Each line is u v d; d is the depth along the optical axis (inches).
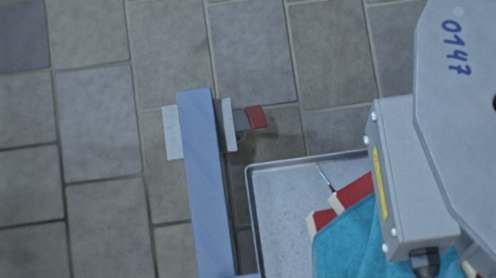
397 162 36.66
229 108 66.44
